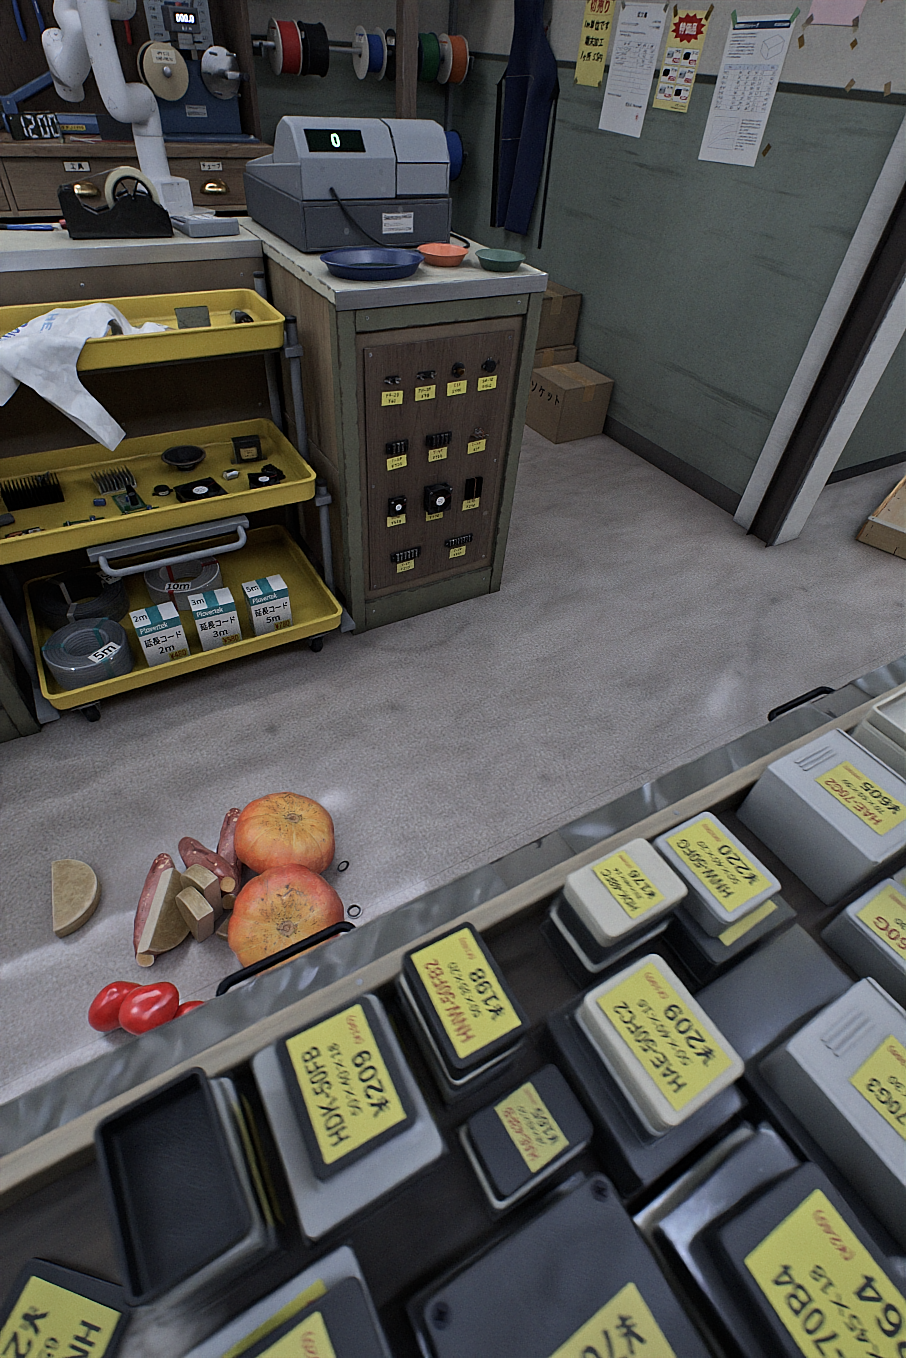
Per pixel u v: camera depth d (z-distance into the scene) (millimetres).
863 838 335
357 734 1415
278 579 1411
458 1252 248
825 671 1657
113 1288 232
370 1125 230
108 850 1184
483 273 1238
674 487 2321
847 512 2265
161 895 1062
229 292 1317
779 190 1752
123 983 958
